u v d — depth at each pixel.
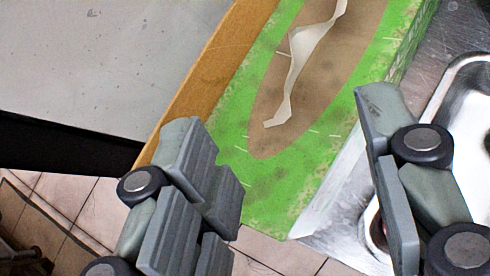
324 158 0.325
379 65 0.323
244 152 0.347
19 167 0.328
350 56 0.331
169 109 0.320
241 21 0.334
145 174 0.107
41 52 0.286
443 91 0.353
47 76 0.305
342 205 0.428
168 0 0.373
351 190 0.428
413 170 0.081
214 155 0.131
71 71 0.324
